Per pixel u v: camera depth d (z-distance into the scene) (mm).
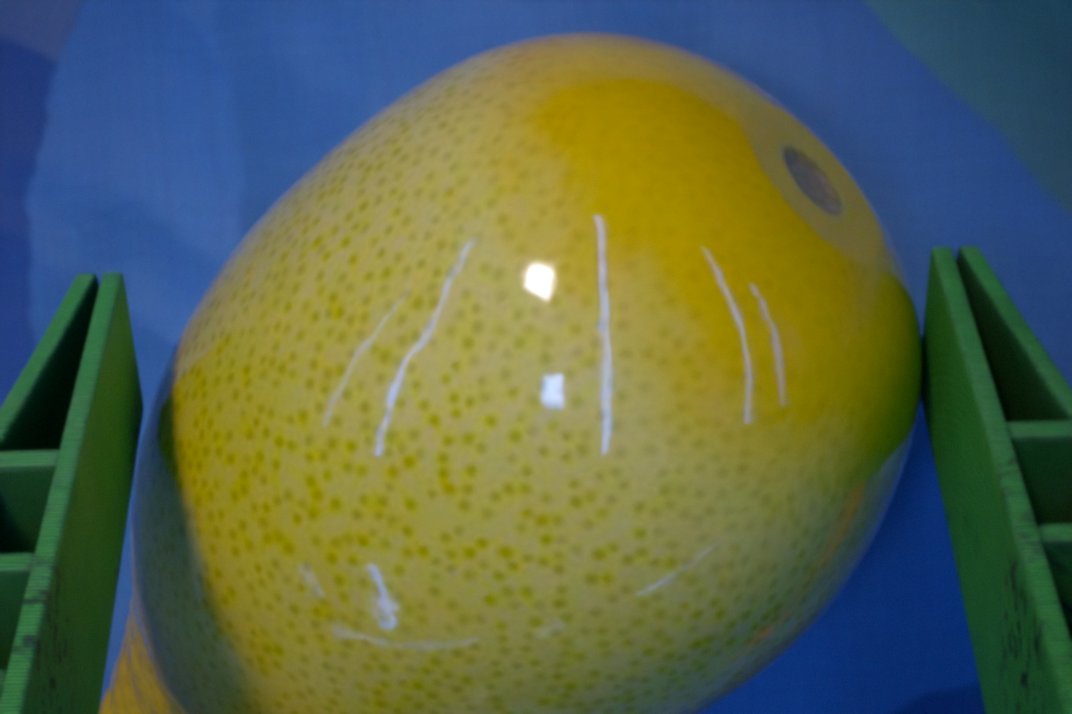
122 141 249
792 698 249
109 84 248
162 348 252
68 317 199
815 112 238
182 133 248
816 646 248
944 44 235
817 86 238
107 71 248
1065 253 237
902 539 244
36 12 248
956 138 237
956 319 193
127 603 258
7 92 250
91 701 185
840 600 246
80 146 250
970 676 246
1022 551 169
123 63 248
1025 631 167
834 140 239
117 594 258
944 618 245
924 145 237
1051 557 171
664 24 239
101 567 191
